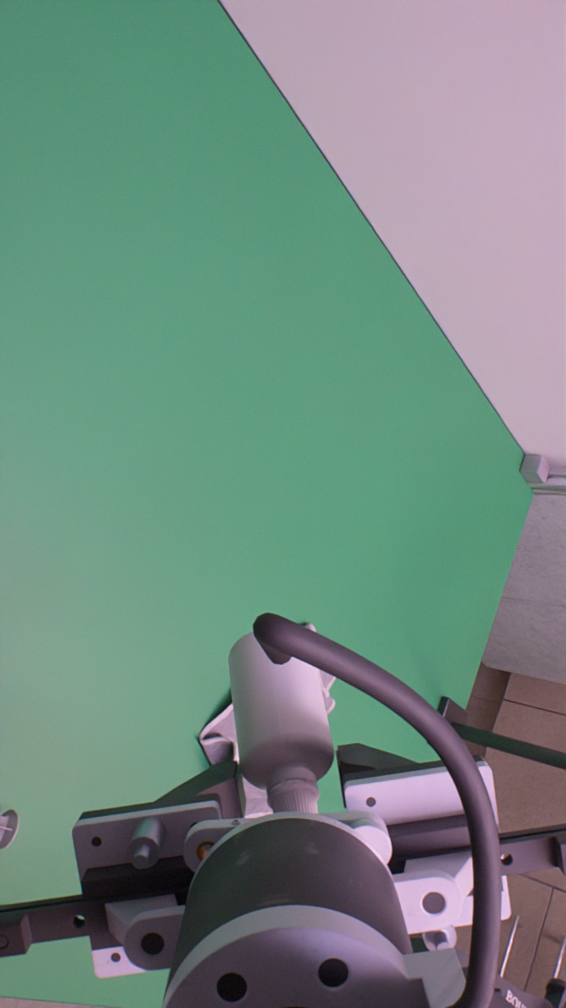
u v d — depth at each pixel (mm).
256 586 716
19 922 218
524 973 1962
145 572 622
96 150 562
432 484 923
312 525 768
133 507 609
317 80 668
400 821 233
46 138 533
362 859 195
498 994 126
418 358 882
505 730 2316
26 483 541
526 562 1589
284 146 702
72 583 574
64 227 548
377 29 604
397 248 818
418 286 860
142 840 220
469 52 592
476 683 2515
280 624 108
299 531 755
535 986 1935
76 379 564
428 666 946
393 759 279
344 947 156
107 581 596
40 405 545
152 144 597
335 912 164
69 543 570
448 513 954
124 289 588
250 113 669
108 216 573
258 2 622
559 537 1438
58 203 543
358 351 802
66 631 573
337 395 782
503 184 691
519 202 702
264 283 696
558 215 699
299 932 156
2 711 540
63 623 571
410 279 854
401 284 848
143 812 235
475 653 1030
